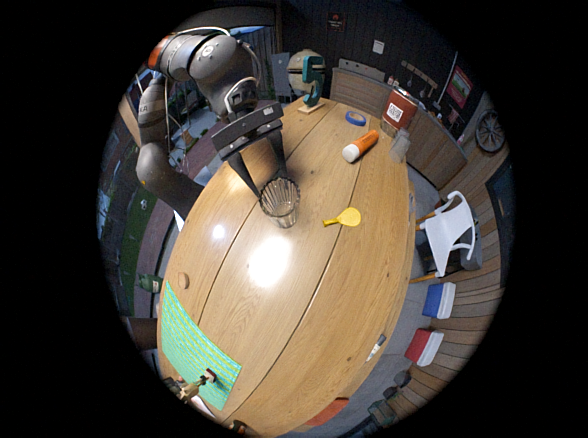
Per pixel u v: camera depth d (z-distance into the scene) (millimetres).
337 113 540
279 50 1112
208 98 132
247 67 125
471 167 504
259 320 207
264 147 411
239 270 251
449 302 419
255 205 319
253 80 154
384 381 360
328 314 219
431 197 1306
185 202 380
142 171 124
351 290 241
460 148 627
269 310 219
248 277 246
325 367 156
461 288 385
